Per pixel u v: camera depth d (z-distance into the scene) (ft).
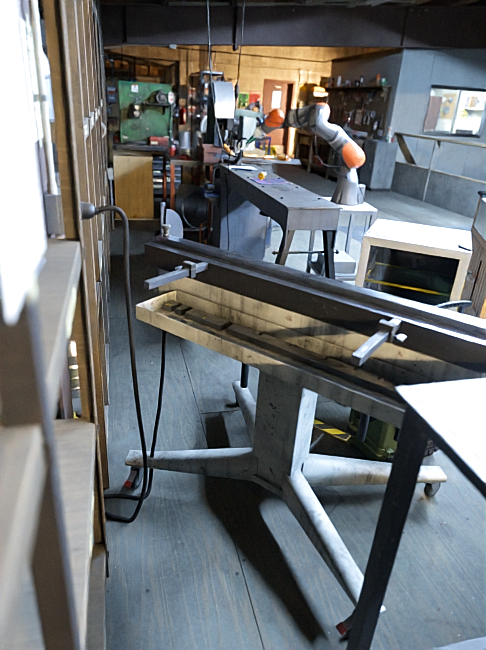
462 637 4.577
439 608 4.830
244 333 4.835
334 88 36.874
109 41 23.855
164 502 5.869
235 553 5.270
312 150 36.295
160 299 5.403
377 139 31.414
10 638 1.046
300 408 5.068
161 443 6.867
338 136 11.723
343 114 35.427
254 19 25.028
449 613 4.791
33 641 2.441
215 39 24.972
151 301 5.290
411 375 4.157
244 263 5.126
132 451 6.056
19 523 1.195
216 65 43.682
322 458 5.813
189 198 19.614
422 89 29.389
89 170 5.662
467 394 2.903
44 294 2.499
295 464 5.458
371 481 5.871
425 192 27.389
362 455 6.908
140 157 18.365
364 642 3.740
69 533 3.052
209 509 5.814
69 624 1.942
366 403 3.776
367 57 32.152
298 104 46.929
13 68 1.273
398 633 4.573
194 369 8.812
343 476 5.785
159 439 6.945
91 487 3.462
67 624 1.939
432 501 6.170
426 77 29.136
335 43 26.504
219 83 17.057
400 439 3.012
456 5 29.165
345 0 23.899
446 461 6.905
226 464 5.754
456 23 27.669
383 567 3.379
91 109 7.155
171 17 24.077
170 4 23.435
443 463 6.861
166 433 7.079
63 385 4.603
